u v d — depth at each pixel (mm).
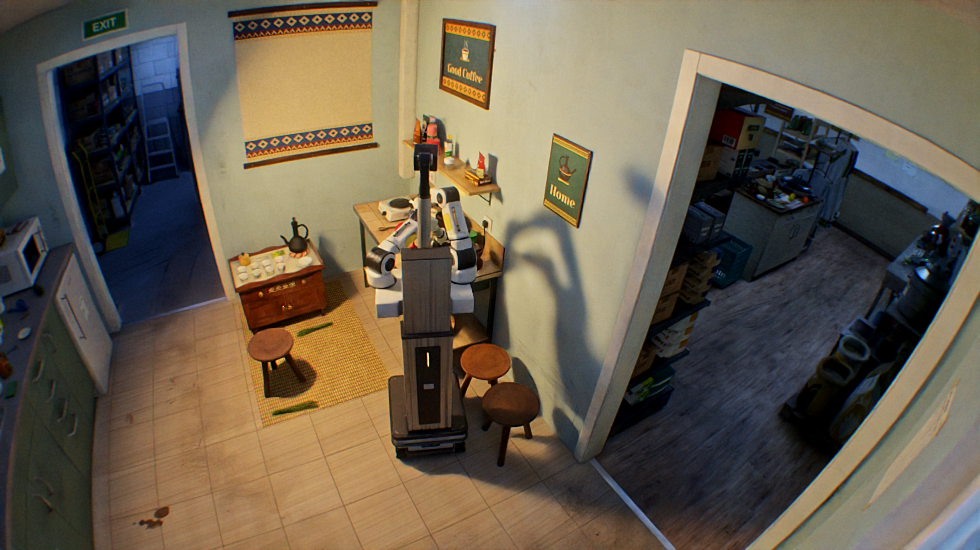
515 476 2376
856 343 2807
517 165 2315
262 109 2728
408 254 1719
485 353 2688
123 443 2106
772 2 1012
